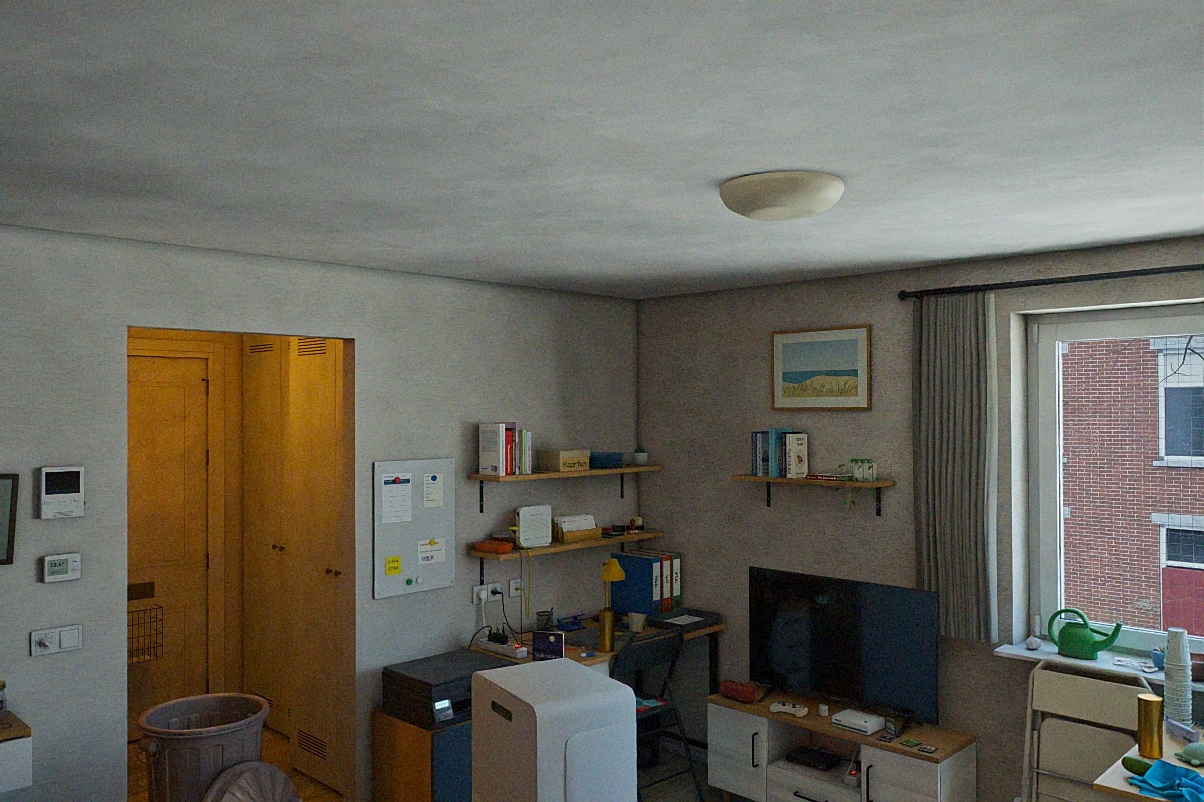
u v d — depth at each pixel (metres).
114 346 3.275
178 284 3.433
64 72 1.675
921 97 1.830
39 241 3.113
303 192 2.604
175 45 1.553
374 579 3.992
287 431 5.251
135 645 5.197
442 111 1.903
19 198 2.662
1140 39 1.546
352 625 3.953
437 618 4.231
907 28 1.497
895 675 3.882
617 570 4.604
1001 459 3.801
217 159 2.258
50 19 1.448
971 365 3.803
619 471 4.751
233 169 2.352
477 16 1.444
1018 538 3.815
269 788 3.589
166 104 1.852
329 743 4.530
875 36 1.528
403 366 4.116
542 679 3.293
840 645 4.061
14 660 3.050
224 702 3.945
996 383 3.751
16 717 2.961
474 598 4.366
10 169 2.343
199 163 2.294
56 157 2.234
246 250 3.541
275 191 2.590
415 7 1.411
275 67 1.655
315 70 1.670
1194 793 2.556
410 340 4.143
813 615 4.155
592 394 4.945
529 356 4.636
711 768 4.302
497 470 4.277
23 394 3.076
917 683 3.815
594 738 3.083
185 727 3.884
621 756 3.135
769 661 4.315
